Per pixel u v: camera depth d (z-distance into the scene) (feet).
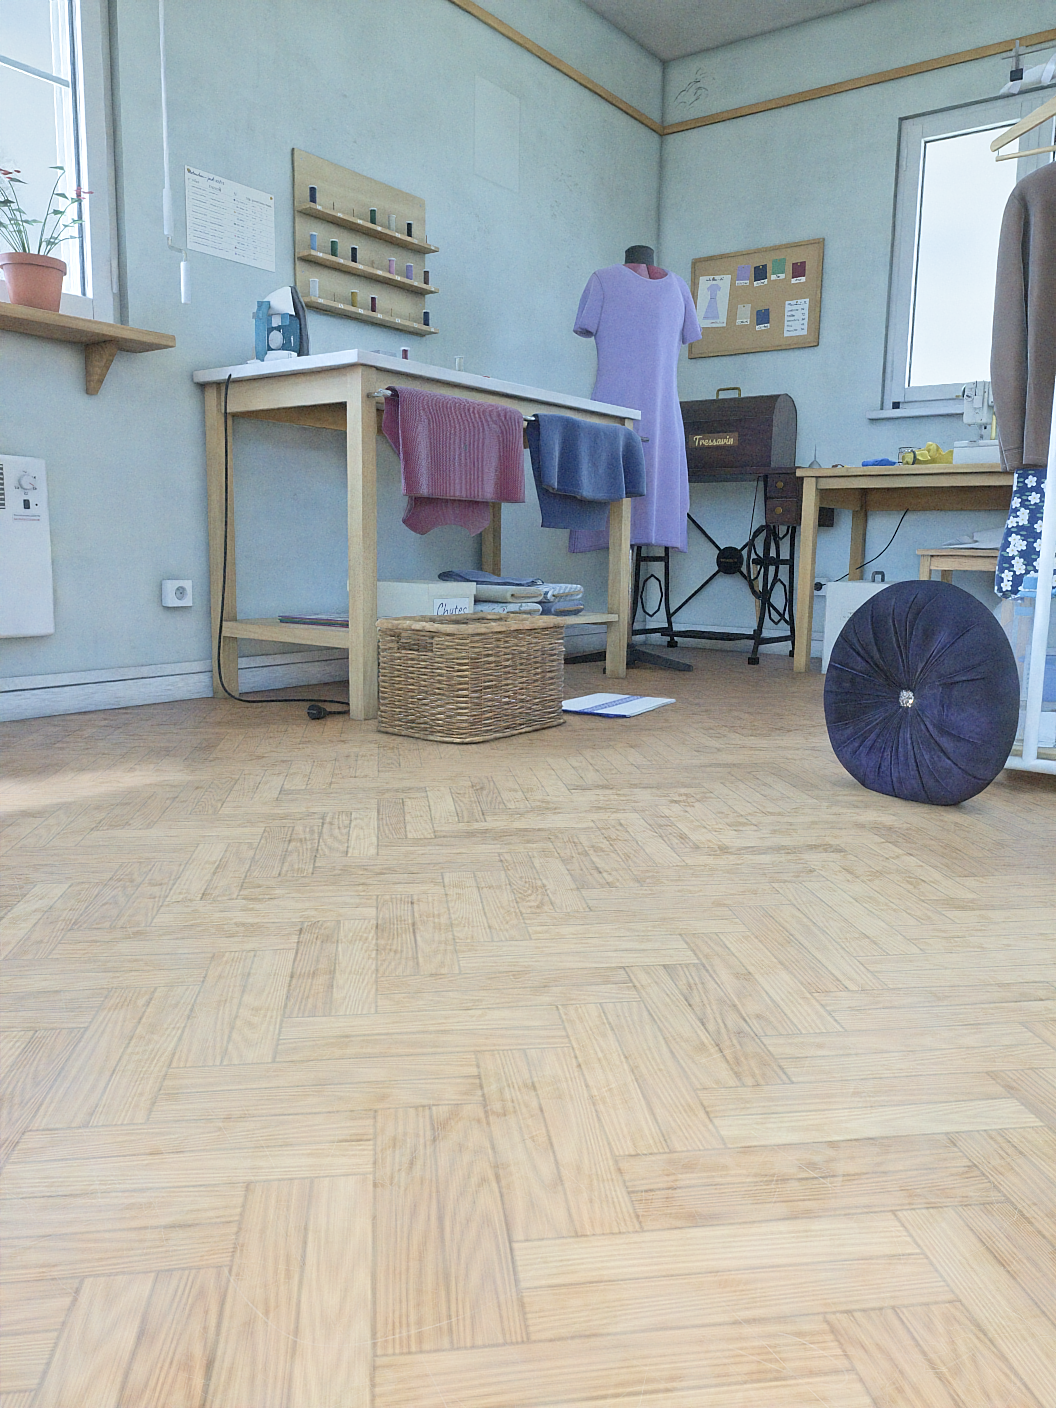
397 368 8.587
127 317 8.958
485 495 9.254
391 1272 2.130
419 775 6.725
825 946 3.932
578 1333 1.973
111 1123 2.655
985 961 3.815
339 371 8.547
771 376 14.686
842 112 13.721
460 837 5.313
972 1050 3.128
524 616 8.942
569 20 13.289
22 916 4.095
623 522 11.655
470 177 12.133
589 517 10.902
